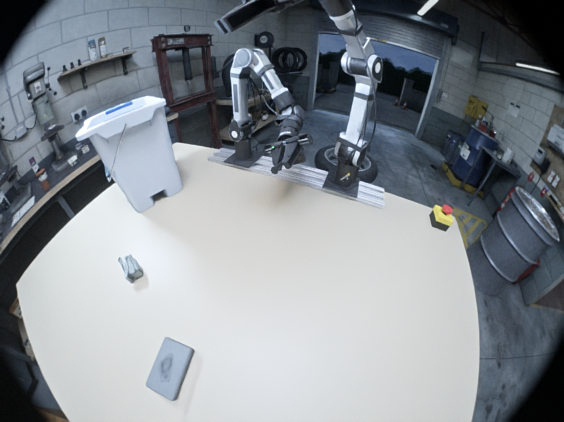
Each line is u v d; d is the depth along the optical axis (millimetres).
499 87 1463
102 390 181
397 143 3301
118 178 453
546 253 666
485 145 1721
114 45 885
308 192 667
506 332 694
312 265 458
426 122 3422
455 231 536
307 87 4170
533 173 985
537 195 916
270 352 309
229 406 226
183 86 1837
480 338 766
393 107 6586
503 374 442
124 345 274
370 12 2298
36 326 203
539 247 537
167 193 625
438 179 2396
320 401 236
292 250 490
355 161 558
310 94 4201
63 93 698
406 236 524
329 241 513
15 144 447
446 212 507
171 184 615
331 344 319
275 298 395
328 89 7130
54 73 539
